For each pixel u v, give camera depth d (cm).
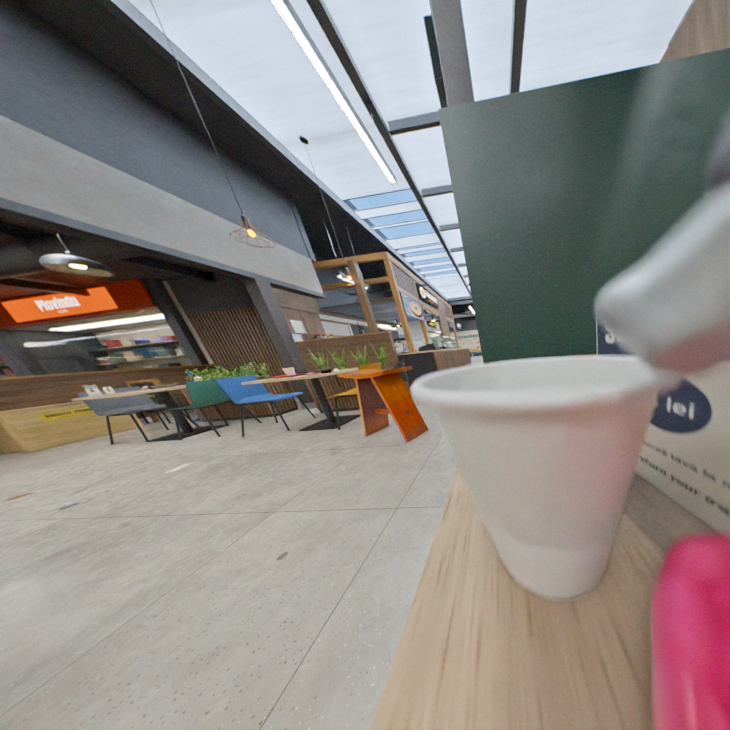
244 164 262.2
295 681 42.2
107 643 51.5
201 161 220.6
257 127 224.8
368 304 359.8
